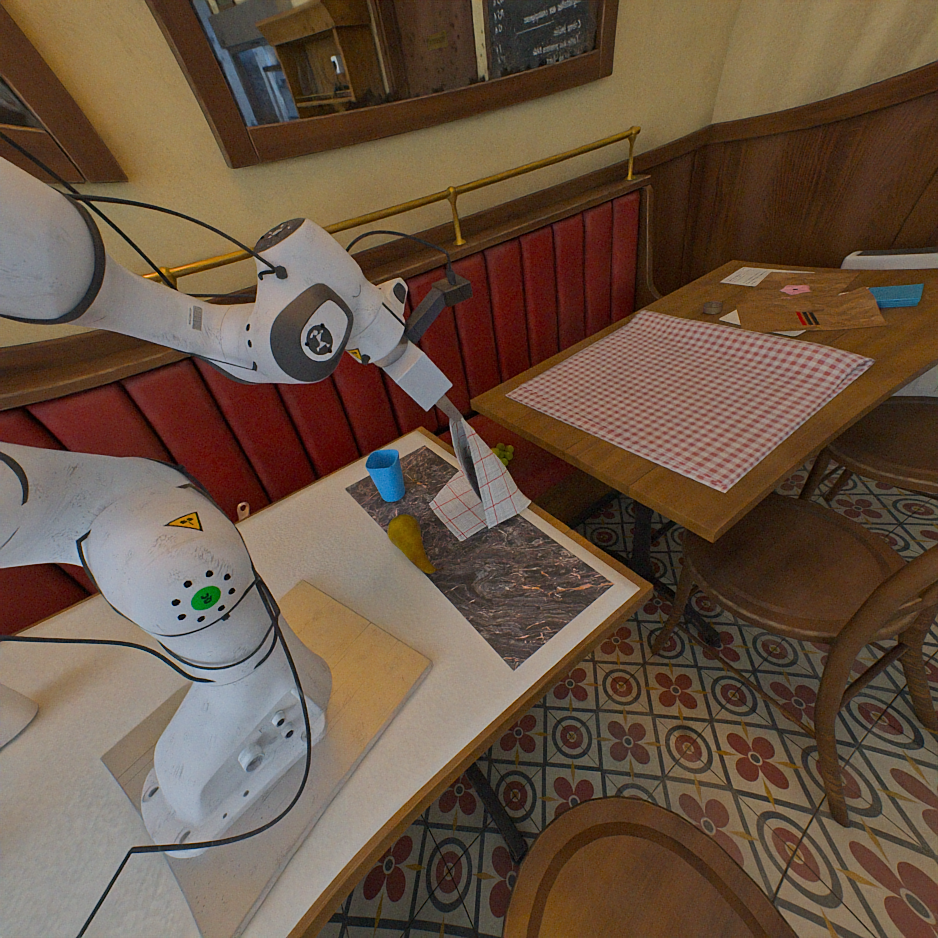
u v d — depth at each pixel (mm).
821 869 1142
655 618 1579
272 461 1454
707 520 883
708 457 1003
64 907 630
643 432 1100
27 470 418
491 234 1610
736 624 1528
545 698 1434
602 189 1859
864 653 1431
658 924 741
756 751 1274
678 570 1708
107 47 1092
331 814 615
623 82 1828
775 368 1215
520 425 1206
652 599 1634
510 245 1657
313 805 612
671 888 759
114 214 1153
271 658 616
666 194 2199
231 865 591
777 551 1160
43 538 469
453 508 1000
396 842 1234
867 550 1136
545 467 1550
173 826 623
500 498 923
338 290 581
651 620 1576
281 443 1450
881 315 1348
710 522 878
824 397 1107
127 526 454
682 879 764
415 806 607
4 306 401
